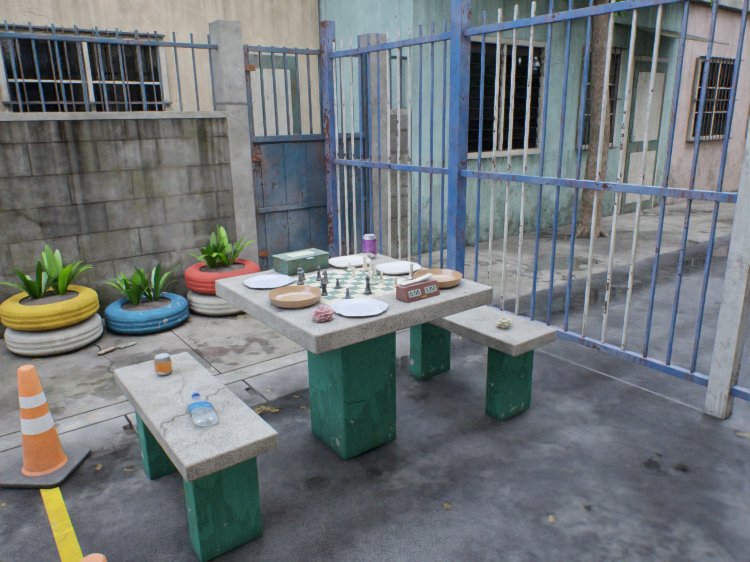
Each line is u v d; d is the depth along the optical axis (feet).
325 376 7.886
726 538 6.325
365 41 16.771
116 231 13.508
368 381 7.809
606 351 10.263
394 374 8.079
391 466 7.727
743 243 8.093
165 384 7.068
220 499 6.049
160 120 13.583
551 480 7.375
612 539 6.339
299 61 20.875
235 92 14.508
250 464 6.185
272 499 7.099
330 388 7.831
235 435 5.904
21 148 12.033
